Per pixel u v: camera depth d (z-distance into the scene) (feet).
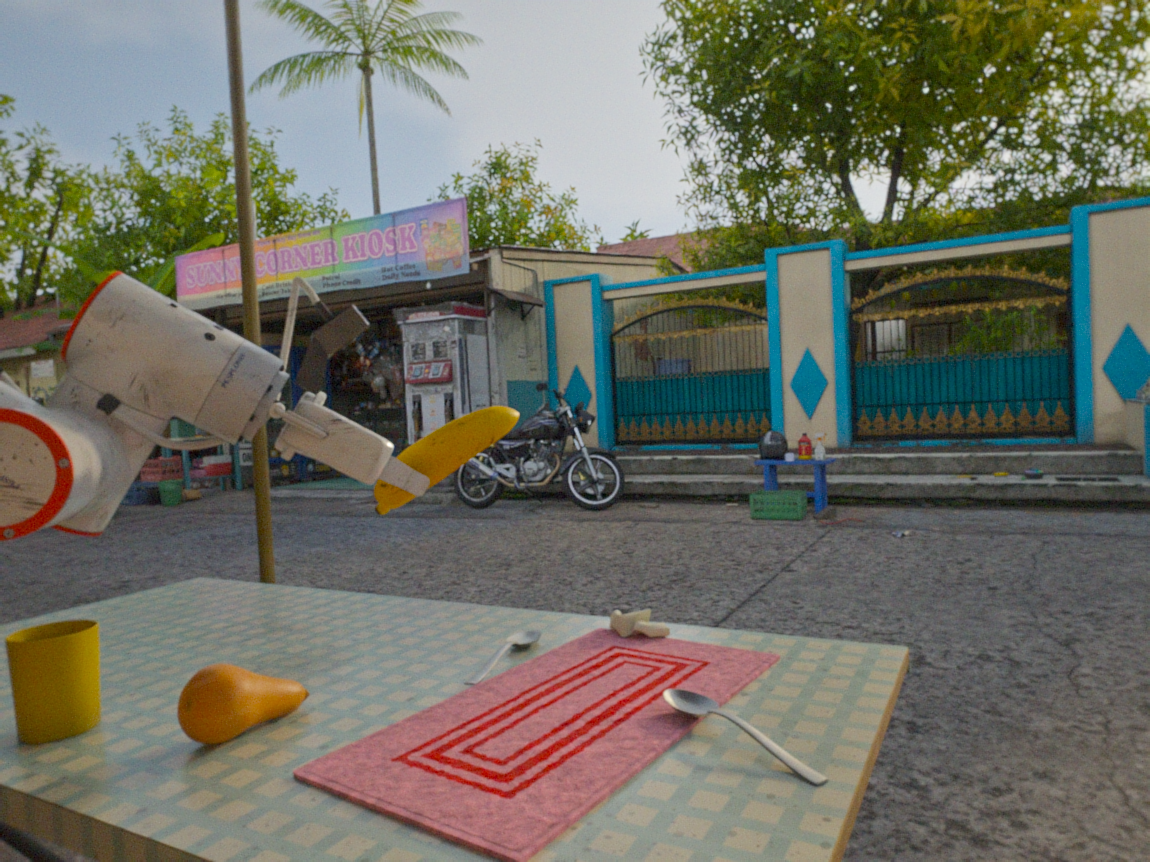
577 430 24.482
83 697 2.390
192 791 1.984
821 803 1.780
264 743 2.256
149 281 50.823
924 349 43.379
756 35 30.977
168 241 53.329
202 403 1.969
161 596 4.241
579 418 24.268
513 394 30.983
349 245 31.249
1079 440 24.301
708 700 2.299
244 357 2.012
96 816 1.880
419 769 2.012
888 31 29.090
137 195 56.790
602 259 37.898
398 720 2.377
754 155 37.351
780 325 28.667
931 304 45.479
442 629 3.340
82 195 59.063
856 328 32.816
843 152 33.623
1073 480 20.683
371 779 1.973
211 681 2.218
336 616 3.641
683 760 2.024
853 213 31.209
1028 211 29.088
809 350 28.218
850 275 31.169
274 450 37.563
